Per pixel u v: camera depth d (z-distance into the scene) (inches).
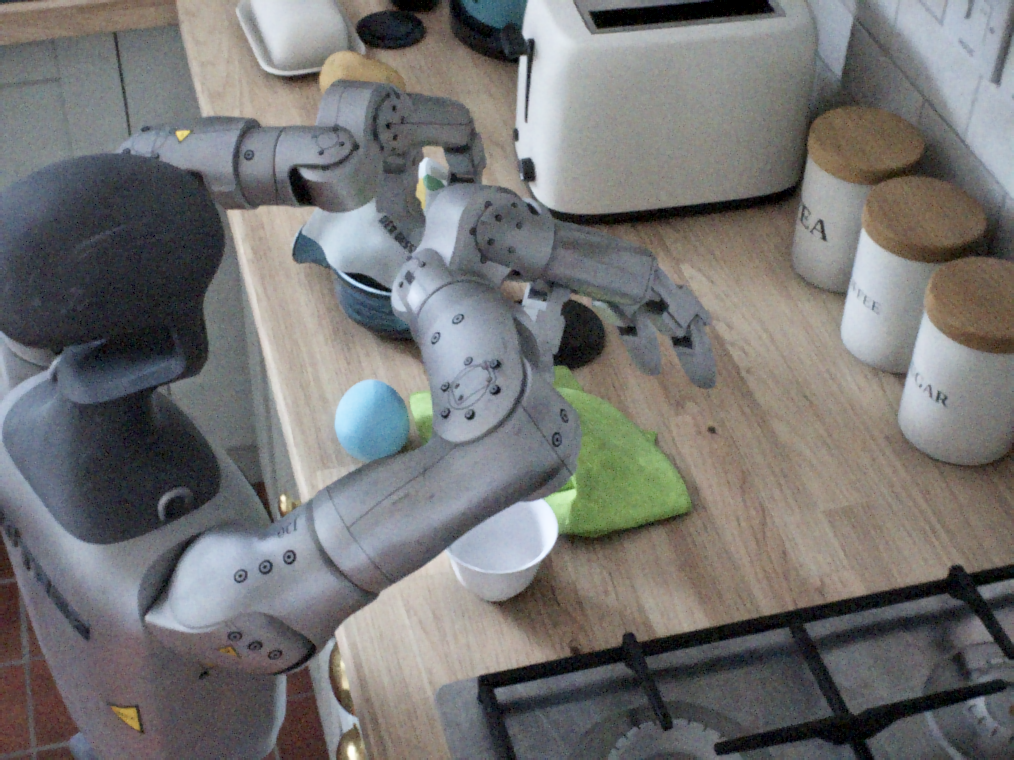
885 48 59.85
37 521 38.52
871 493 50.68
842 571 48.23
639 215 60.61
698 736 42.99
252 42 68.83
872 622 46.50
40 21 72.14
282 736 86.38
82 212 33.68
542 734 43.35
